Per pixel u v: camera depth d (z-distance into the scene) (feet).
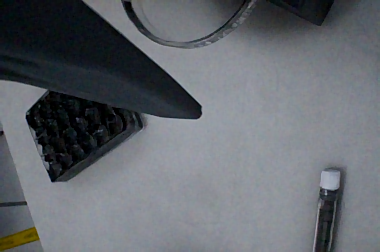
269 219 0.847
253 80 0.829
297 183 0.804
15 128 1.325
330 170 0.756
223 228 0.914
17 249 6.223
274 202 0.837
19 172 1.344
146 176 1.021
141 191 1.037
